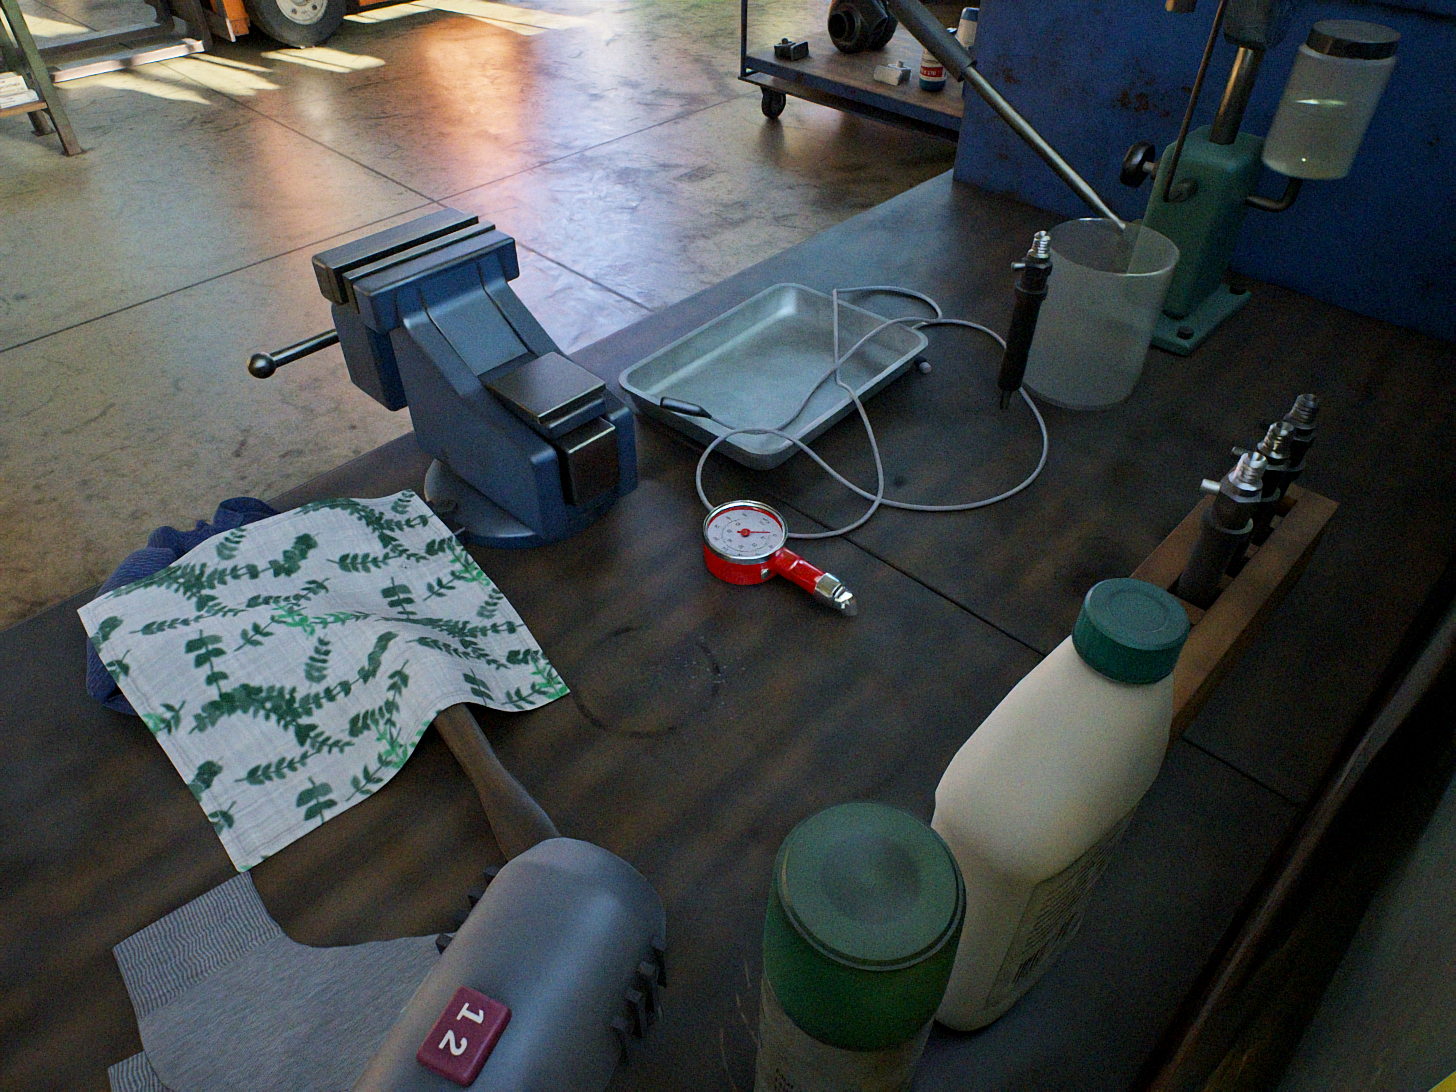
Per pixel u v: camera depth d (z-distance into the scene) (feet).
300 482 7.231
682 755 1.967
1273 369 3.047
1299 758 1.969
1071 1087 1.514
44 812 1.864
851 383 2.965
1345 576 2.360
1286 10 2.674
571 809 1.874
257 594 2.155
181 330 8.844
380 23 16.216
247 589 2.161
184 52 14.650
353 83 13.947
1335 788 4.517
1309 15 3.004
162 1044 1.541
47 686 2.091
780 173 11.592
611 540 2.444
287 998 1.598
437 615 2.234
